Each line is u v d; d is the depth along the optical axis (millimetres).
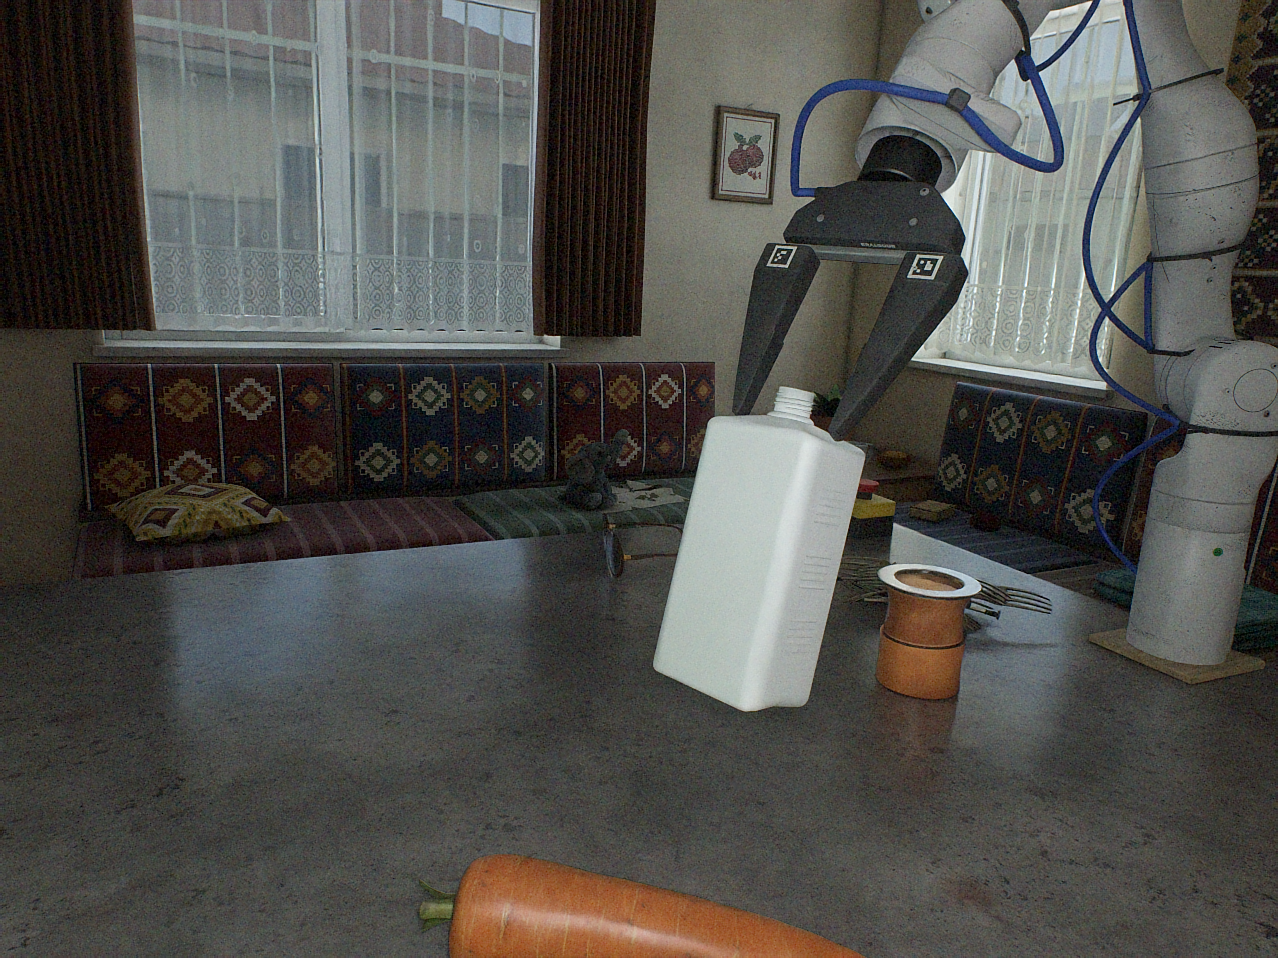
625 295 3601
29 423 2878
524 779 720
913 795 727
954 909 601
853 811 701
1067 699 909
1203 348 957
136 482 2867
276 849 626
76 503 2979
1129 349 3051
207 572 1135
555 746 770
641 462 3658
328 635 968
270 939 547
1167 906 618
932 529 3144
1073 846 675
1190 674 962
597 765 745
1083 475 3020
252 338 3281
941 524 3218
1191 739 844
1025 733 836
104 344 2936
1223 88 897
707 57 3630
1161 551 989
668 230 3712
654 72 3545
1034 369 3600
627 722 816
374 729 784
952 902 607
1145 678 968
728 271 3879
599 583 1161
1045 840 680
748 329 670
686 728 811
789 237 687
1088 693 925
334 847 630
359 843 635
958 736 823
